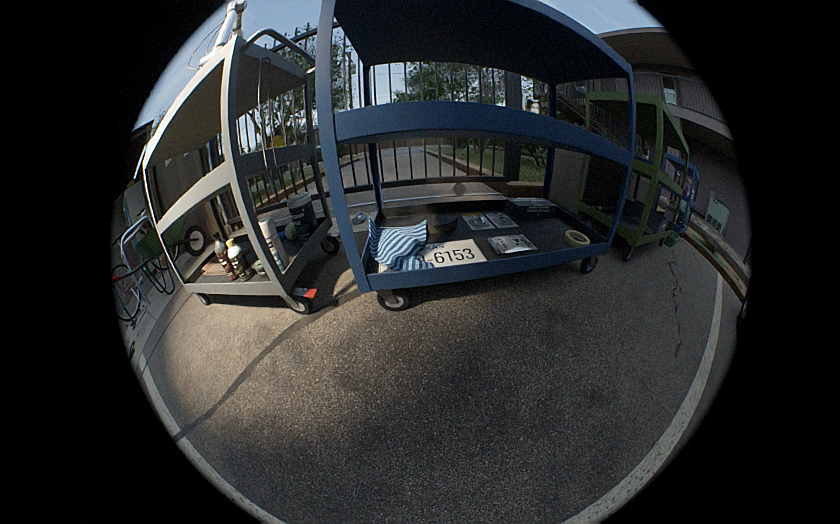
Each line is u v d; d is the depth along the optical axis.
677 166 0.567
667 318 0.284
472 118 0.263
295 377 0.322
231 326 0.400
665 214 0.828
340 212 0.321
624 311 0.406
